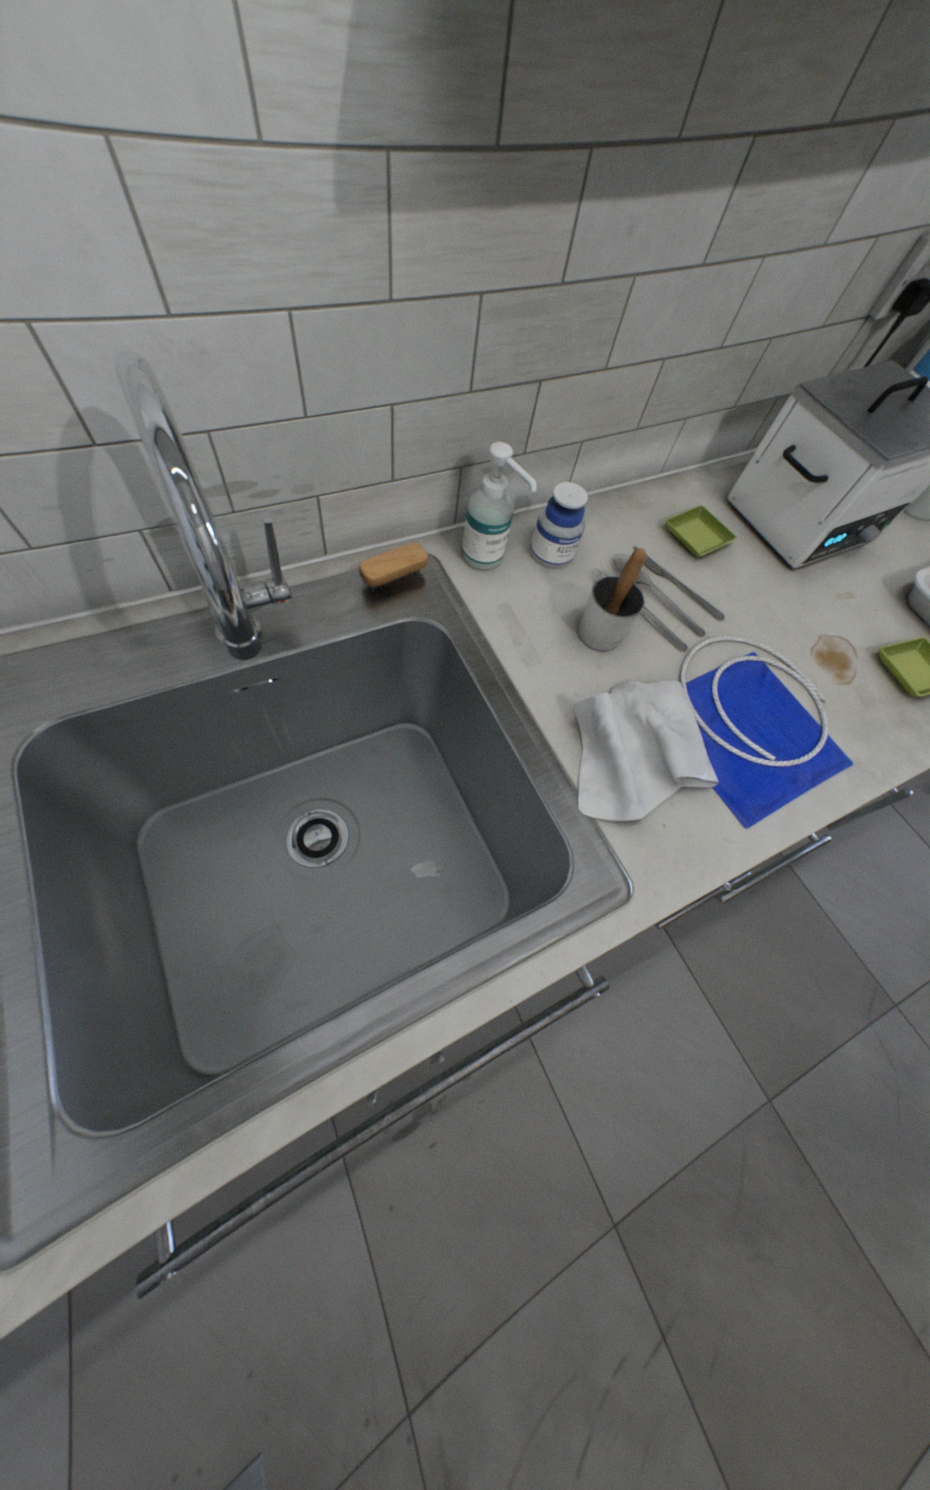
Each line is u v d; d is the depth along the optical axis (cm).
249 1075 48.1
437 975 53.8
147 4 37.6
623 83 51.3
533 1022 62.2
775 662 79.3
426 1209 115.3
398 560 74.7
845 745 74.5
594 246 60.6
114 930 64.5
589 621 73.5
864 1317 118.6
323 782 88.1
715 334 78.1
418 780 90.5
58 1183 43.9
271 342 53.6
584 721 67.6
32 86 38.1
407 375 62.1
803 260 75.5
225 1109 46.8
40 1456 98.1
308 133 44.2
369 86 43.9
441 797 89.6
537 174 53.1
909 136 69.4
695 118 56.1
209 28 39.1
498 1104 125.2
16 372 47.7
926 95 66.7
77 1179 44.0
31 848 55.4
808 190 68.0
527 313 62.8
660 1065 133.4
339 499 71.2
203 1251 50.7
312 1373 104.0
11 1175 43.8
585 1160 122.8
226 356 52.9
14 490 54.4
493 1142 121.9
